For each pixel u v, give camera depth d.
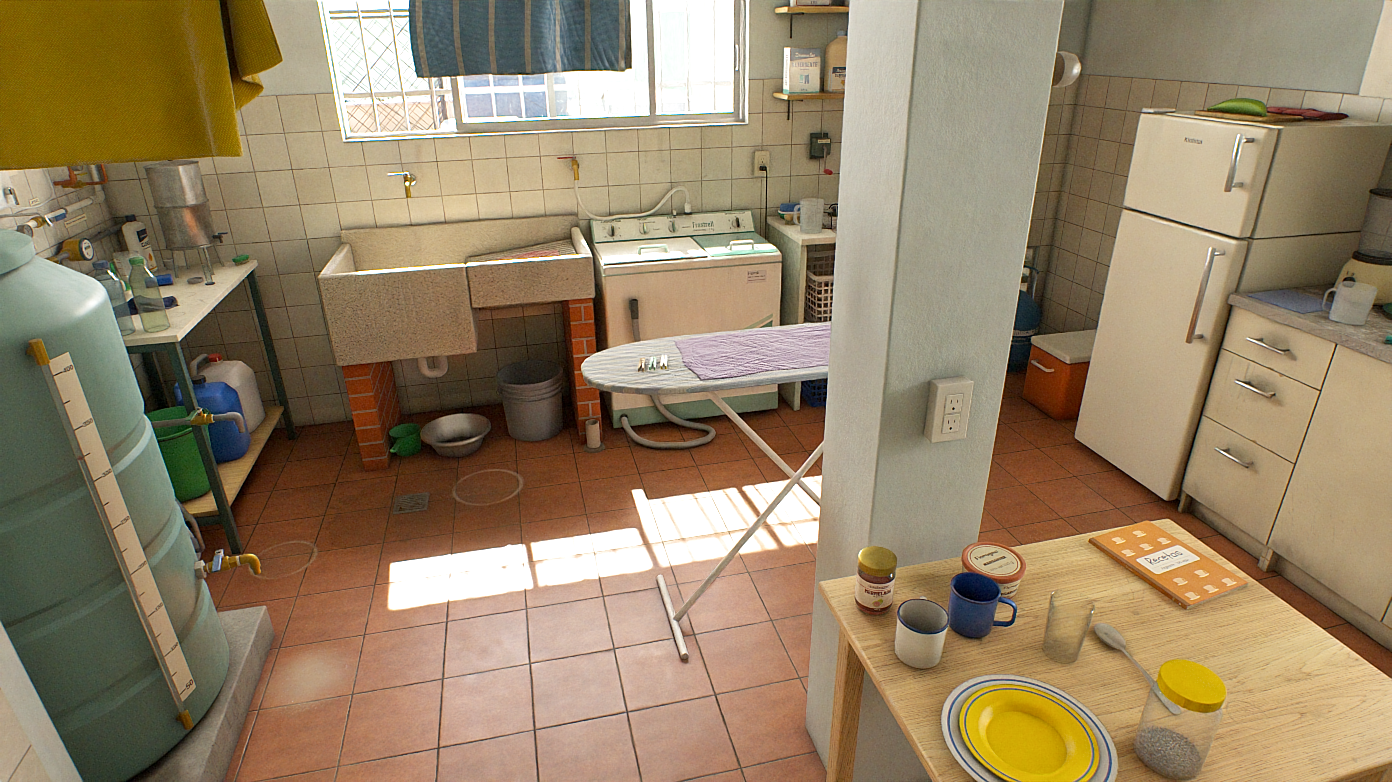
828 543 1.724
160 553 1.779
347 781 1.900
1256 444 2.555
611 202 3.628
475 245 3.516
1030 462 3.295
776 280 3.464
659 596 2.537
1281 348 2.429
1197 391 2.732
